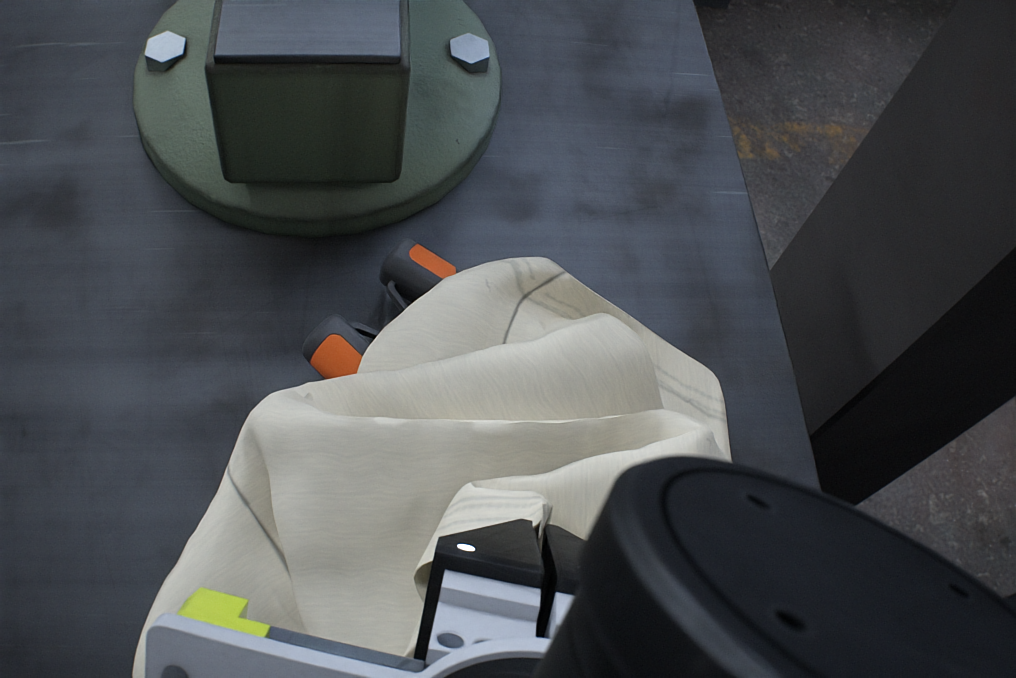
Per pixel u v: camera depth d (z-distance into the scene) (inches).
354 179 13.84
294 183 13.98
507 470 11.58
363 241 14.56
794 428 14.31
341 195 14.13
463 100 15.22
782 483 3.96
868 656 2.59
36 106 14.78
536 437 11.46
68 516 11.80
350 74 11.78
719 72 63.86
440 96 14.97
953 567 3.85
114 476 12.18
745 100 62.99
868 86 66.31
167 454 12.46
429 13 15.85
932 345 21.87
